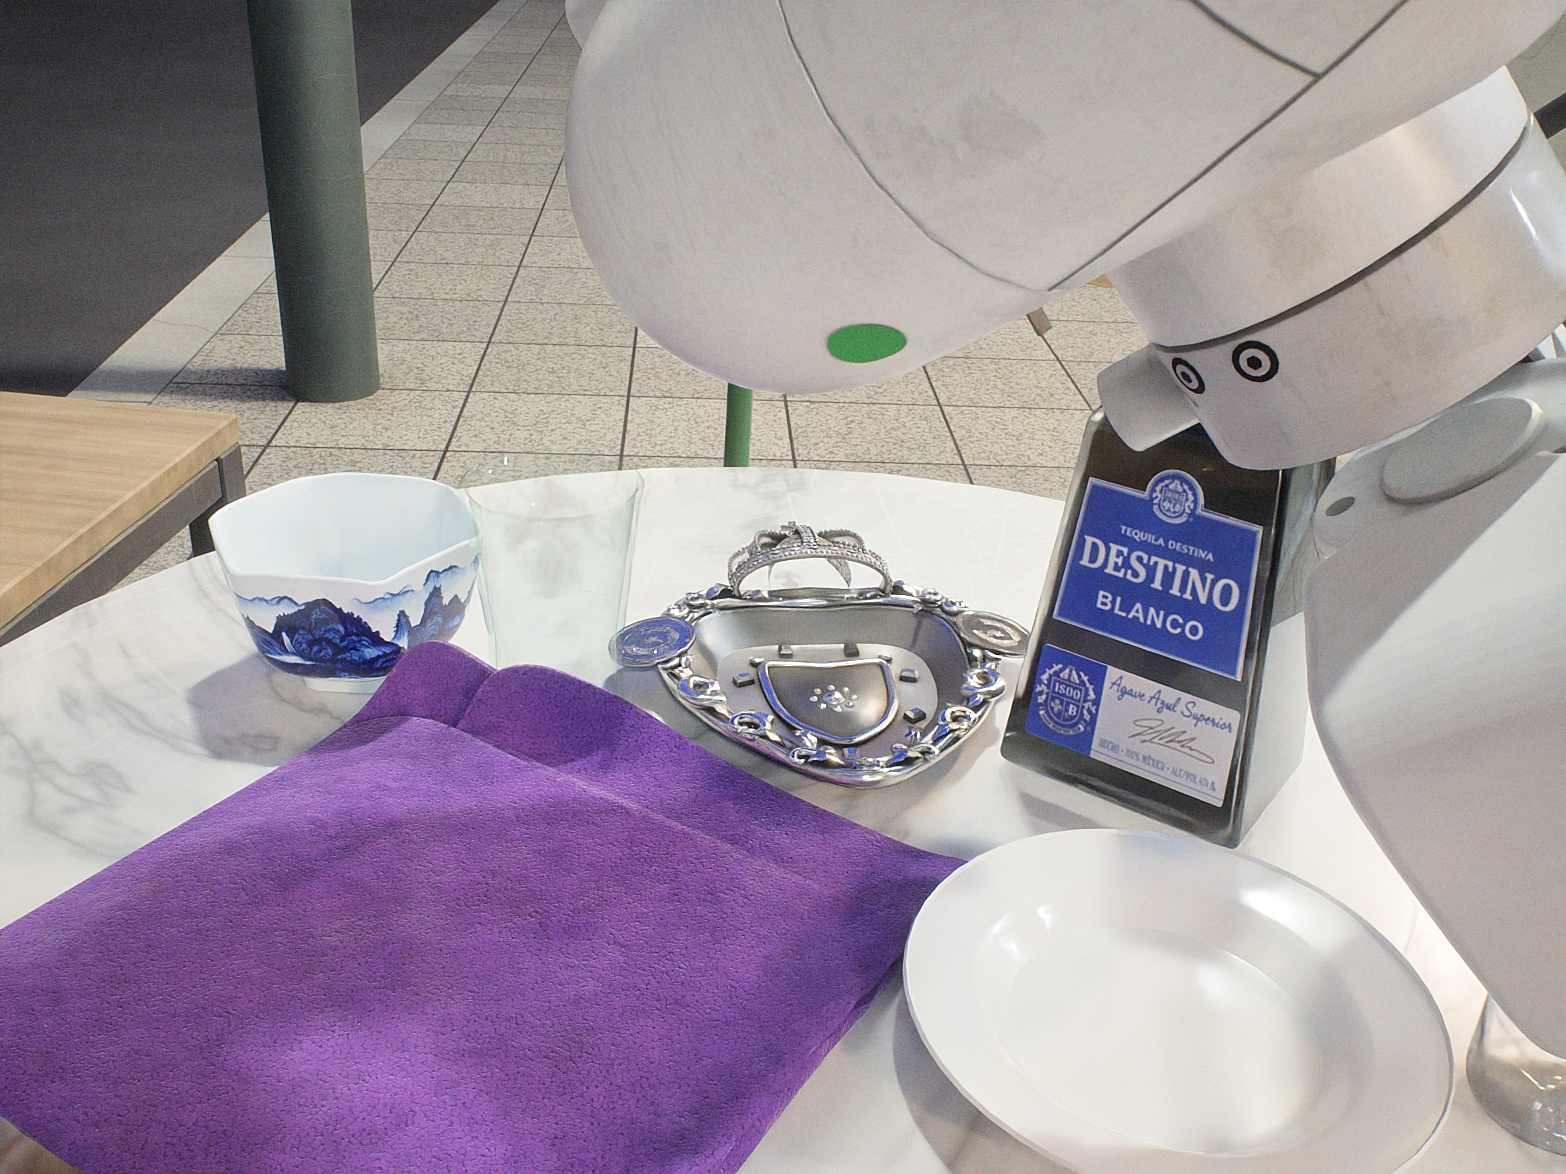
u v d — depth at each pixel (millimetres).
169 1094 330
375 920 385
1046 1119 327
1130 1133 339
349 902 391
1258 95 160
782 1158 333
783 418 2794
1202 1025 372
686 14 193
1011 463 2652
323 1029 349
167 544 2196
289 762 453
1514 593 228
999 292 199
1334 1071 356
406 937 380
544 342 3121
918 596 546
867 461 2625
